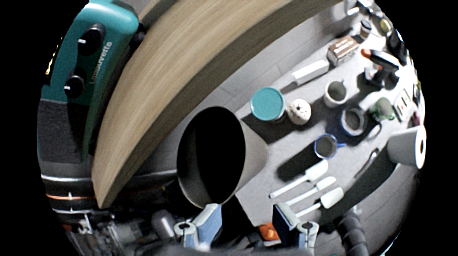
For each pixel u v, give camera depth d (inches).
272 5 2.03
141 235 60.43
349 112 17.19
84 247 59.67
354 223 19.33
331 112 18.60
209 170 19.96
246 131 13.36
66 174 12.32
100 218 51.71
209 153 20.49
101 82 4.19
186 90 3.08
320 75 19.50
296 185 20.29
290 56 18.74
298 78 18.92
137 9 5.65
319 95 19.57
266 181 22.56
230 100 22.19
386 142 13.58
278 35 2.76
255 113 18.99
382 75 11.69
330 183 17.46
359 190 15.31
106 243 89.20
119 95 4.77
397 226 19.49
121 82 4.86
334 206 16.98
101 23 2.32
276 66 19.63
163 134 4.10
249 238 57.01
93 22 2.00
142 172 28.70
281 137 22.05
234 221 62.56
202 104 19.54
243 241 59.34
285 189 20.75
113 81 5.65
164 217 19.62
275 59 18.02
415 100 8.71
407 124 10.82
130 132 3.86
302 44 17.12
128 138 3.91
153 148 4.47
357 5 9.96
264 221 21.94
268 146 22.91
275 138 22.48
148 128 3.48
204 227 3.41
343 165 17.17
